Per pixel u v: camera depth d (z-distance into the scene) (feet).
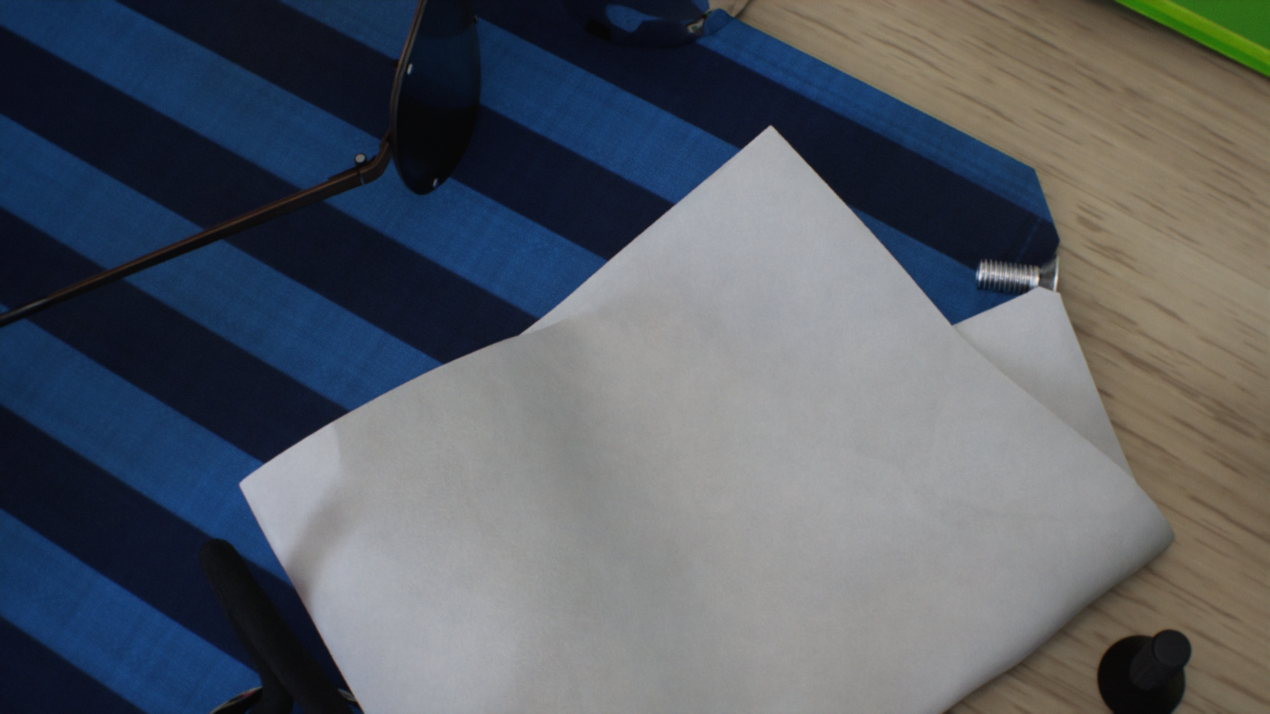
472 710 1.090
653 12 1.330
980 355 1.250
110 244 1.308
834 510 1.214
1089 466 1.182
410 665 1.093
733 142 1.327
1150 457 1.253
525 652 1.099
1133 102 1.349
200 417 1.261
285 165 1.327
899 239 1.298
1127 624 1.212
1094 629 1.211
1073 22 1.374
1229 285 1.297
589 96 1.342
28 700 1.192
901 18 1.377
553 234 1.304
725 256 1.233
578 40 1.359
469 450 1.126
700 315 1.247
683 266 1.237
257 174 1.325
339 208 1.314
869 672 1.162
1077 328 1.287
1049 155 1.335
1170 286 1.297
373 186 1.320
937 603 1.166
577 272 1.293
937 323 1.256
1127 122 1.344
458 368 1.152
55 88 1.355
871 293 1.247
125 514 1.237
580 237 1.303
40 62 1.363
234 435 1.256
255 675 1.197
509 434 1.148
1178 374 1.274
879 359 1.253
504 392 1.164
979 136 1.341
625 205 1.311
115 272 1.159
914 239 1.298
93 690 1.194
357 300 1.289
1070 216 1.317
